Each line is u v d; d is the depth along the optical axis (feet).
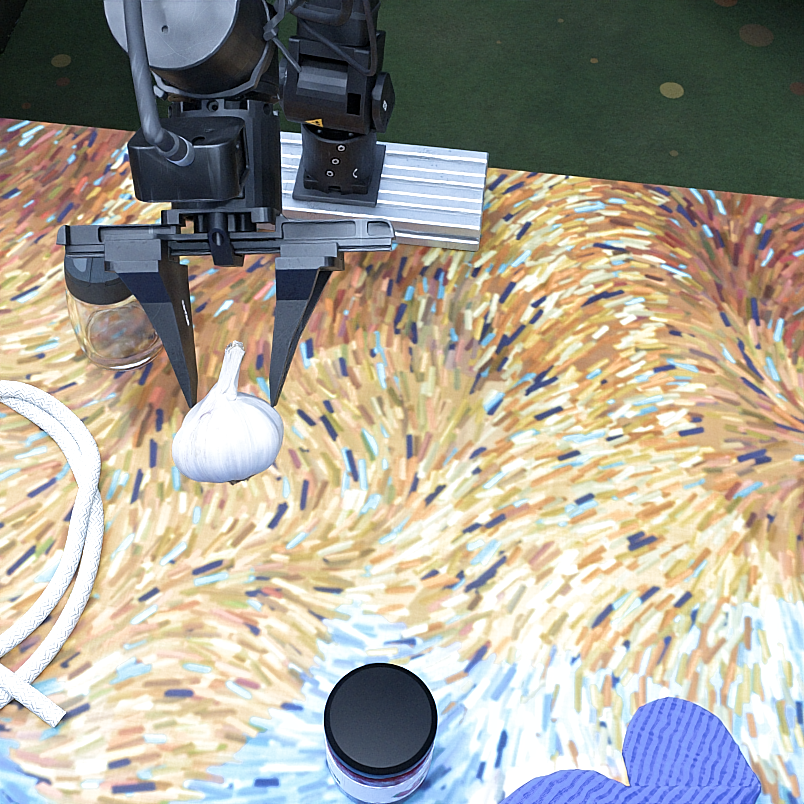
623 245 3.125
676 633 2.486
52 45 7.811
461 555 2.580
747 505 2.672
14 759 2.297
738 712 2.390
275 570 2.547
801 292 3.046
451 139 7.387
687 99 7.663
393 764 2.051
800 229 3.175
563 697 2.398
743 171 7.288
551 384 2.854
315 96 2.697
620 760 2.326
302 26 2.616
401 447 2.738
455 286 3.027
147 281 1.841
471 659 2.441
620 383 2.862
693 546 2.607
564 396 2.835
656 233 3.153
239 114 1.814
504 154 7.321
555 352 2.911
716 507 2.667
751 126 7.528
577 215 3.184
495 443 2.751
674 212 3.200
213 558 2.560
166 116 7.442
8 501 2.629
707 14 8.183
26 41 7.828
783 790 2.300
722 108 7.621
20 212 3.138
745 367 2.900
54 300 2.966
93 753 2.308
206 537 2.589
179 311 1.919
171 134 1.483
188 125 1.657
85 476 2.583
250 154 1.827
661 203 3.219
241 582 2.528
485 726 2.359
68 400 2.791
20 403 2.735
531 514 2.644
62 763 2.295
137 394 2.806
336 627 2.474
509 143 7.379
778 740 2.358
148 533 2.591
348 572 2.549
